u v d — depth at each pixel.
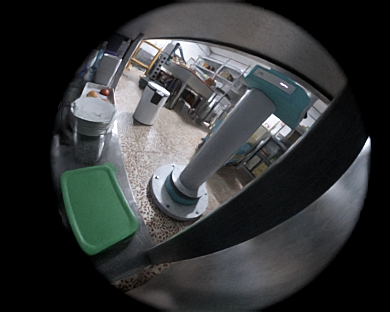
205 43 0.227
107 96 0.519
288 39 0.076
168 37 0.335
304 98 0.296
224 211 0.092
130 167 0.654
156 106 1.031
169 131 1.392
